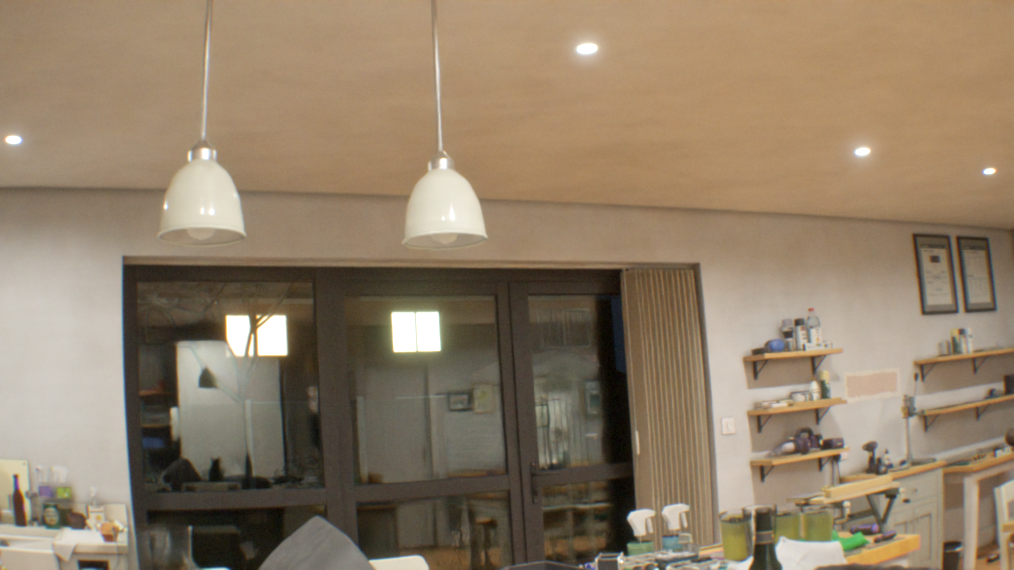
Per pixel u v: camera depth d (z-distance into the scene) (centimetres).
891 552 204.6
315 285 426.6
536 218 455.8
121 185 369.4
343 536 147.7
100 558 286.0
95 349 358.4
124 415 358.7
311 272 426.9
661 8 241.8
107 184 365.6
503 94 303.1
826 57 280.3
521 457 453.6
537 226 455.2
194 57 248.9
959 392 568.7
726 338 490.6
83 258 362.6
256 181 383.9
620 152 380.0
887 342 543.9
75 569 280.8
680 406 475.8
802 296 519.1
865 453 520.9
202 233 151.7
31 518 325.4
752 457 484.6
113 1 206.6
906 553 209.5
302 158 357.0
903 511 483.8
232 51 248.3
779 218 522.0
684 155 389.7
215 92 277.9
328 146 344.6
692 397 478.3
